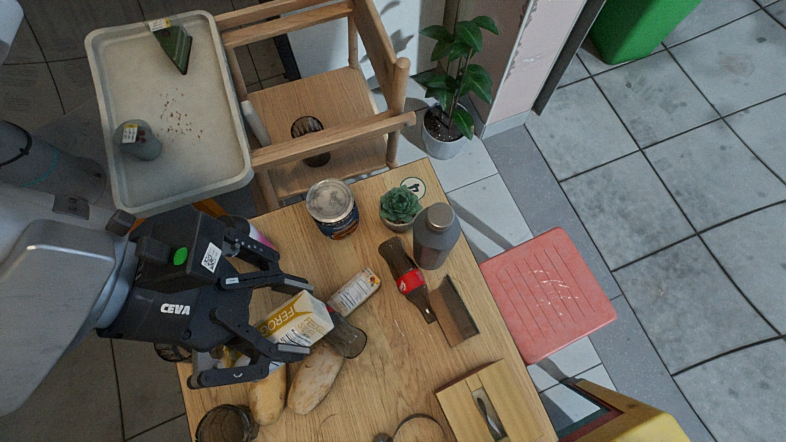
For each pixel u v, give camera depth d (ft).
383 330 2.553
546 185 5.466
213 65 3.012
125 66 3.003
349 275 2.663
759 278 5.086
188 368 2.472
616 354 4.778
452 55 3.669
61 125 3.524
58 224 0.777
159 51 3.050
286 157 2.729
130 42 3.072
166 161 2.757
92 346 4.765
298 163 3.577
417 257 2.484
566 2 3.733
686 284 5.053
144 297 0.914
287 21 3.217
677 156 5.622
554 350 3.374
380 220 2.787
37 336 0.747
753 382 4.712
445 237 2.089
